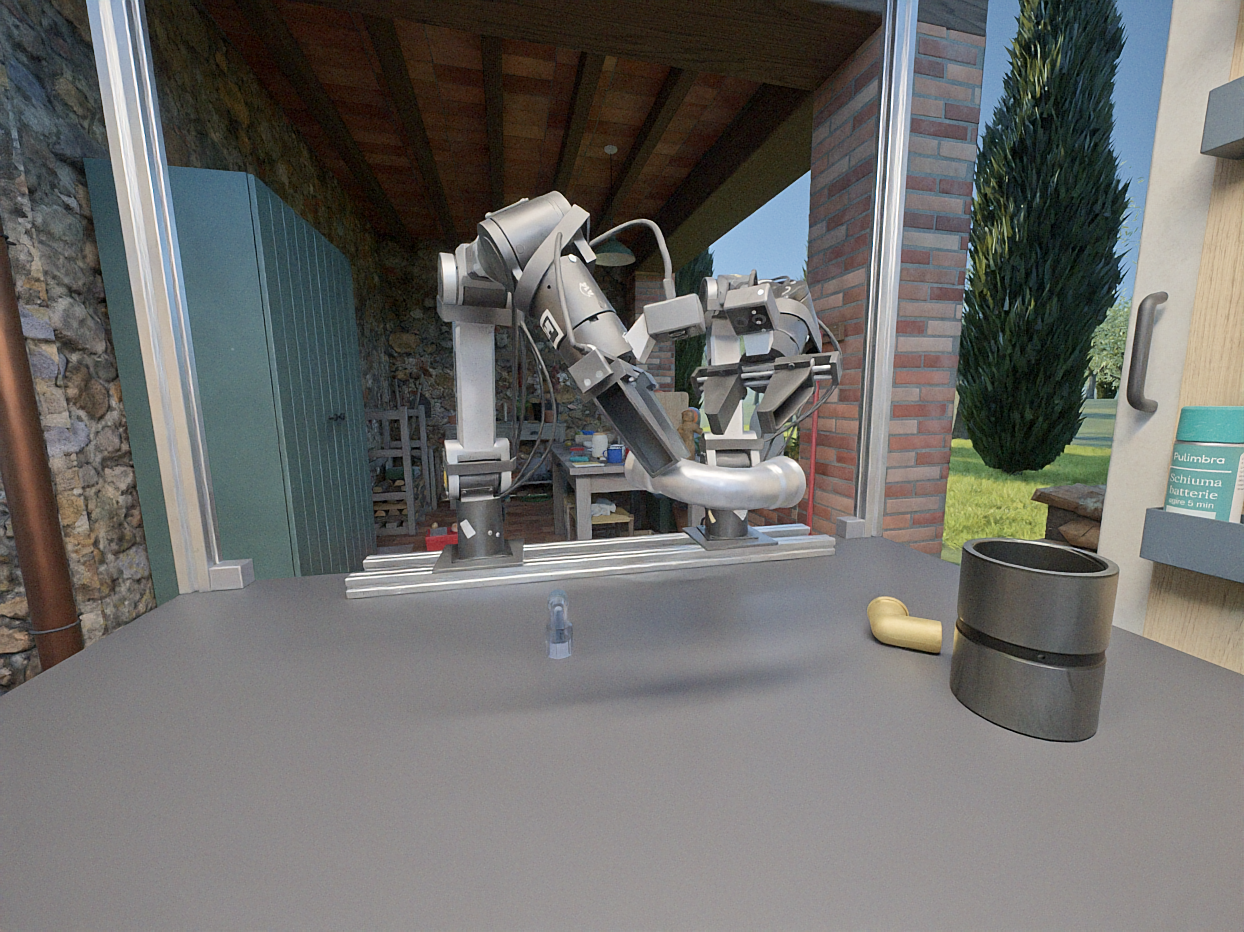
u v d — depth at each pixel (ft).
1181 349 2.204
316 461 6.248
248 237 5.047
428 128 9.824
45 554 4.150
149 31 5.738
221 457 5.261
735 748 1.273
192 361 2.299
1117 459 2.455
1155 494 2.317
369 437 14.004
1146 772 1.180
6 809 1.103
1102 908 0.869
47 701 1.503
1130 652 1.728
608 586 2.382
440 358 17.072
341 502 7.104
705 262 38.728
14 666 4.541
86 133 4.781
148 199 2.091
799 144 8.591
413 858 0.976
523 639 1.863
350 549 7.384
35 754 1.276
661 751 1.265
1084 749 1.258
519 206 1.274
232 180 4.946
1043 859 0.961
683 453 1.390
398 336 16.580
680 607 2.135
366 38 7.374
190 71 6.452
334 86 8.485
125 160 2.059
